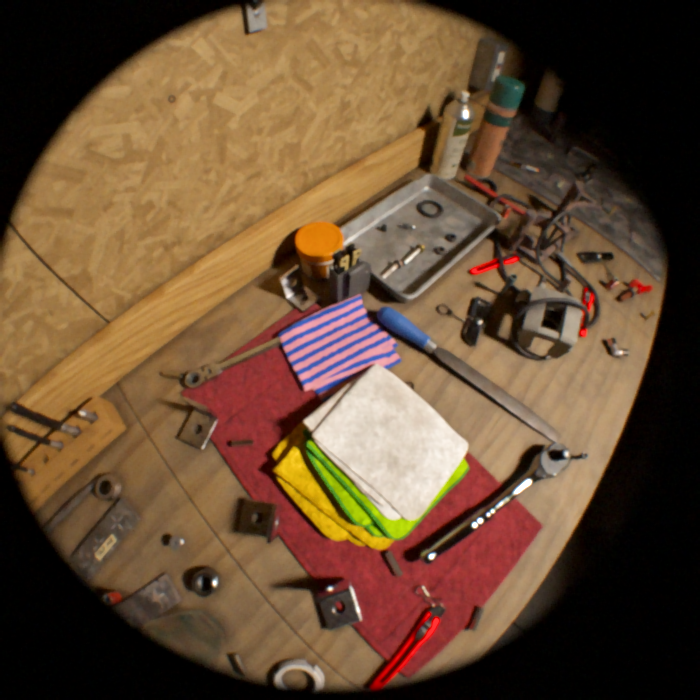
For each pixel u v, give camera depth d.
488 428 0.419
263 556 0.348
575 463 0.391
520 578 0.328
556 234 0.603
